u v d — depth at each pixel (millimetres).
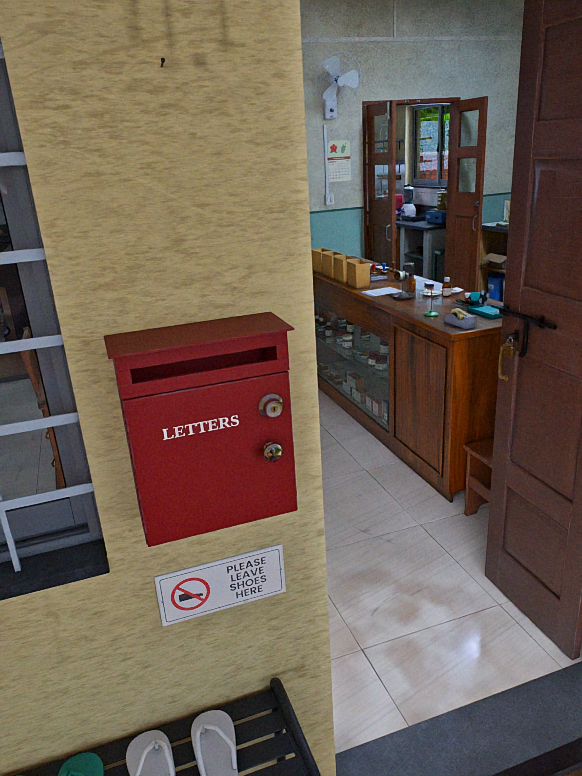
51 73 838
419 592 2483
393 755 1825
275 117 956
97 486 1060
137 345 911
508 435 2220
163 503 988
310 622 1327
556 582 2116
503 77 5893
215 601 1217
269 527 1208
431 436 3083
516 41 5816
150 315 993
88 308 957
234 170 961
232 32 896
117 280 957
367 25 5315
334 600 2470
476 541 2776
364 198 5827
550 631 2188
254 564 1219
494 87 5896
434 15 5479
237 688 1320
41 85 839
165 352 906
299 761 1170
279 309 1064
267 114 950
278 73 936
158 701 1260
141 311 986
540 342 1974
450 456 2944
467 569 2598
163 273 977
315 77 5094
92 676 1186
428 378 3010
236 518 1043
